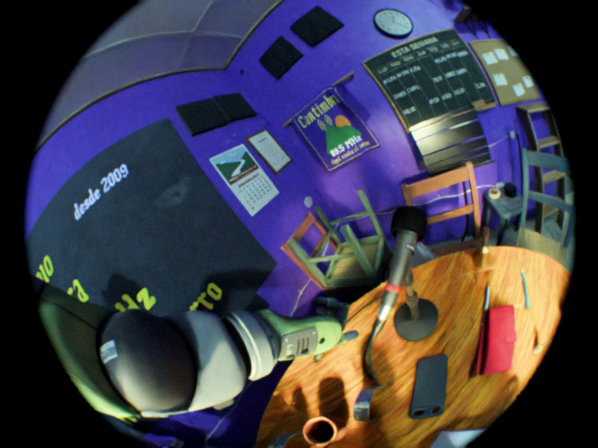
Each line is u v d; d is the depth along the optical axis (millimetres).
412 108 665
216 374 58
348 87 787
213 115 824
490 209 592
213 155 832
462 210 524
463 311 217
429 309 290
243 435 351
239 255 814
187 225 651
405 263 209
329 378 304
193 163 714
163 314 461
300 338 123
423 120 673
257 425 463
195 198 702
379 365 266
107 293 281
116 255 363
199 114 755
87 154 226
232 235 812
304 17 438
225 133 912
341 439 113
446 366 144
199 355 65
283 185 1189
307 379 329
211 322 89
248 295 789
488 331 115
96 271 261
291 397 286
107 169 342
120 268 367
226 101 917
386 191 1157
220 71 928
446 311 257
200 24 287
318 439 113
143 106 473
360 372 277
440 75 395
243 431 377
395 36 353
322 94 848
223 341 79
